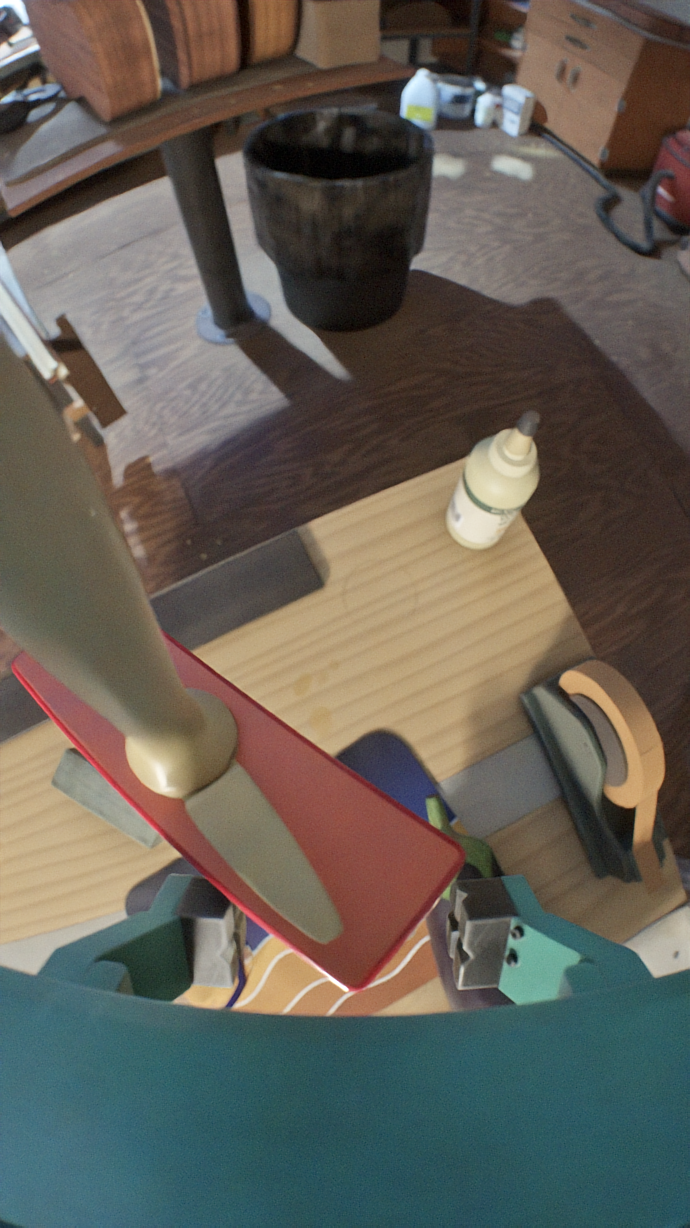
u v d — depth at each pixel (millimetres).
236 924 101
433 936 361
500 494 361
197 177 897
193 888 98
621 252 1495
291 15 516
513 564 465
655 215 1487
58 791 444
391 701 448
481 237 1508
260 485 1351
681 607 1248
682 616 1244
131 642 62
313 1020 54
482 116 1616
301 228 1019
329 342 1429
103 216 1621
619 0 766
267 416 1389
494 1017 52
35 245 1617
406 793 432
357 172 1159
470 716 443
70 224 1628
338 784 91
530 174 1593
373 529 476
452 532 464
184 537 1334
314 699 451
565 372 1388
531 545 468
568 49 1123
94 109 620
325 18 515
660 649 1231
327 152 1084
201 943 89
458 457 1345
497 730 439
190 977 90
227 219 1071
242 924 103
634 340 1410
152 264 1536
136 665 65
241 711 101
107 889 426
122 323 1486
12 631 54
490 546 469
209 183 929
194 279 1508
